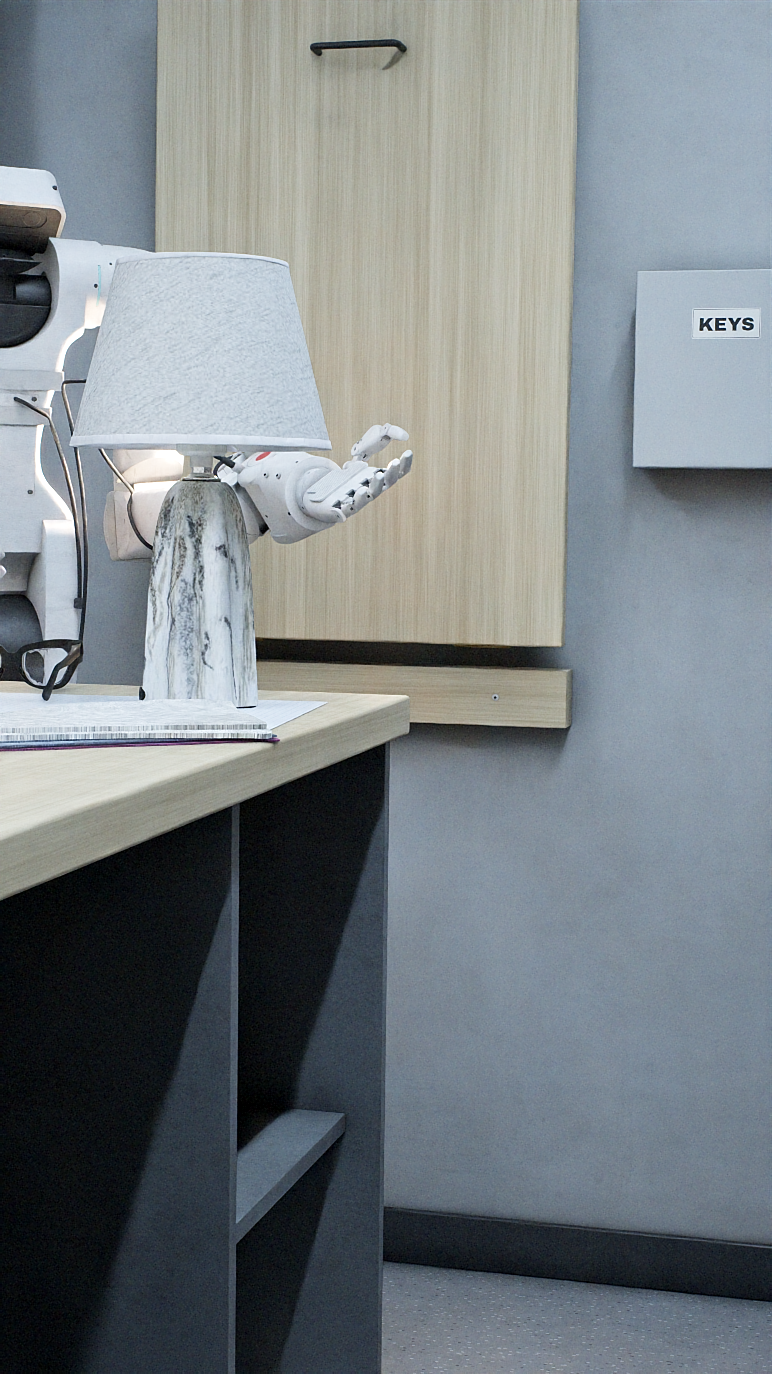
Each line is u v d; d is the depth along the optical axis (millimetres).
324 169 2934
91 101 3091
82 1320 1665
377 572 2953
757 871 2934
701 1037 2972
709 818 2945
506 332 2885
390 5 2896
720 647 2922
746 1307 2945
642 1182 3010
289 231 2953
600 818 2984
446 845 3044
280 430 1797
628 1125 3009
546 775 2999
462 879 3042
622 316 2920
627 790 2971
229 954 1609
